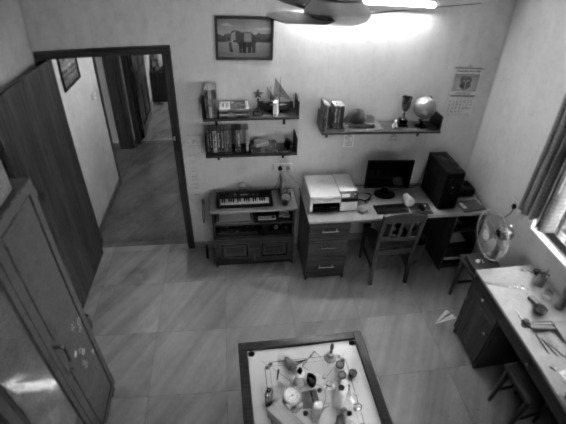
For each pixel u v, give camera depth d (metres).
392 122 3.651
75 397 2.195
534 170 2.899
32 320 1.788
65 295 2.183
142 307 3.639
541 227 2.857
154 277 3.951
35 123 2.813
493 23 3.228
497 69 3.478
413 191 3.954
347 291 3.870
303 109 3.527
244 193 3.795
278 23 3.070
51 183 3.059
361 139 3.770
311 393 2.420
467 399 2.968
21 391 1.632
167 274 3.990
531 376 2.456
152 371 3.116
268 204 3.713
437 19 3.171
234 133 3.589
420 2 3.022
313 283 3.947
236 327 3.495
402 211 3.650
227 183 3.892
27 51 2.881
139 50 3.056
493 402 2.943
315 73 3.345
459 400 2.963
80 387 2.285
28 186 1.829
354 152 3.847
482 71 3.472
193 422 2.797
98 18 2.884
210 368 3.160
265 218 3.878
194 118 3.460
